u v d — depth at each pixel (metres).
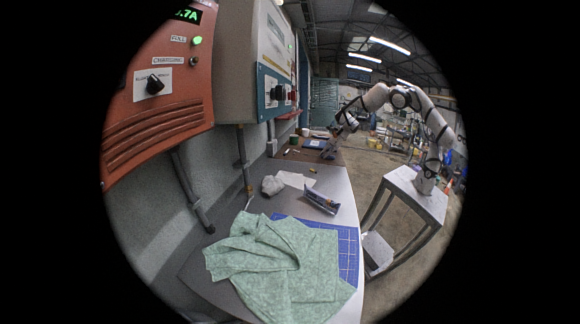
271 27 0.230
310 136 1.414
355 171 2.363
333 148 0.848
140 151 0.085
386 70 4.200
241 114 0.285
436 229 0.216
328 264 0.246
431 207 0.298
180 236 0.228
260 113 0.283
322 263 0.252
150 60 0.055
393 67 3.644
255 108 0.277
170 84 0.103
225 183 0.436
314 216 0.412
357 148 3.561
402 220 1.142
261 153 0.727
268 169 0.697
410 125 4.860
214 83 0.261
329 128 0.783
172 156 0.207
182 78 0.119
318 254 0.279
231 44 0.202
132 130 0.067
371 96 0.503
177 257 0.198
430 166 0.353
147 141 0.091
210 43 0.135
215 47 0.209
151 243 0.134
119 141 0.051
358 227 0.348
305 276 0.220
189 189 0.256
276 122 0.910
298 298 0.167
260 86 0.257
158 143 0.111
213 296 0.154
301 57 2.199
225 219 0.391
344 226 0.358
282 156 0.939
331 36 2.545
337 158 0.910
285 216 0.413
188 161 0.269
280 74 0.368
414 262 0.552
